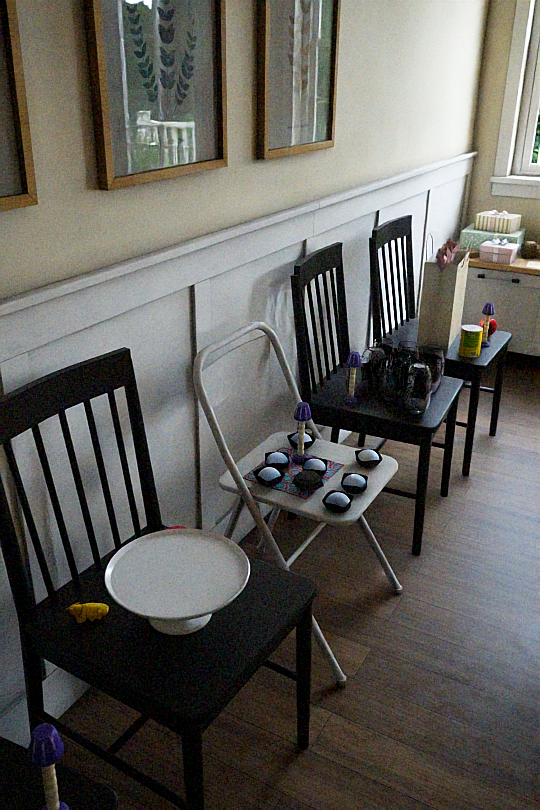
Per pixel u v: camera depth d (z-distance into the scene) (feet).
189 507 6.932
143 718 4.930
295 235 7.568
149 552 4.714
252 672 4.507
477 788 5.250
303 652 5.135
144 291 5.581
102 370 4.890
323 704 5.925
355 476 6.022
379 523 8.286
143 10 4.957
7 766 3.641
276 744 5.570
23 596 4.505
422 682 6.150
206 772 5.342
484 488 9.004
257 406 7.721
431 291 8.938
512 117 12.322
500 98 12.358
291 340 8.103
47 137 4.510
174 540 4.837
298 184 7.502
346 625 6.766
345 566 7.565
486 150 12.758
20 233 4.484
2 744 3.758
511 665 6.337
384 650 6.482
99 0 4.534
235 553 4.716
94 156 4.894
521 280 11.790
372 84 8.584
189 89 5.569
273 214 7.101
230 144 6.271
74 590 4.863
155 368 5.984
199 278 6.195
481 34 11.928
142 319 5.697
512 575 7.464
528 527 8.249
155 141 5.352
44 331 4.760
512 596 7.166
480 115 12.604
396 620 6.835
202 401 5.781
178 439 6.513
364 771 5.366
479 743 5.600
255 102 6.474
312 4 6.912
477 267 12.078
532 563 7.649
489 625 6.789
